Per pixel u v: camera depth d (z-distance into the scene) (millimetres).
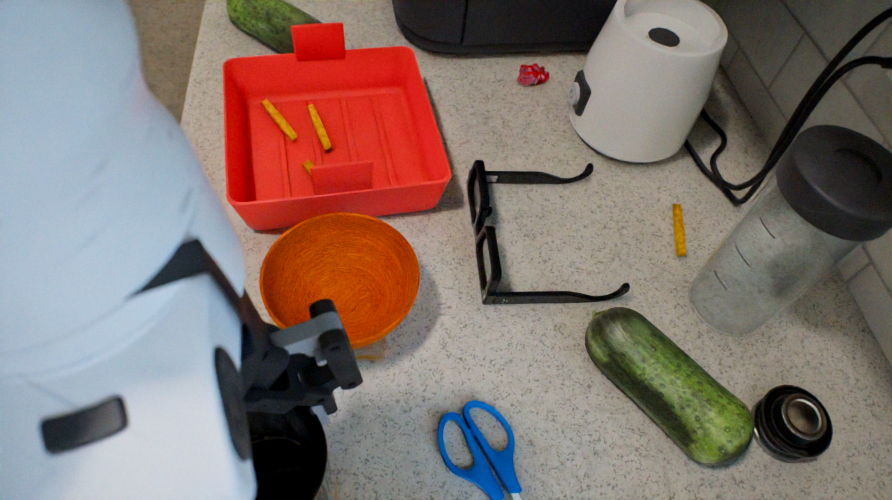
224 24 676
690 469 430
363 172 469
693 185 596
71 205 115
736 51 687
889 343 495
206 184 165
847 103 527
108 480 135
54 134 102
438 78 655
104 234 127
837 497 426
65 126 103
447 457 413
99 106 110
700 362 482
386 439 423
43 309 124
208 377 147
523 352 472
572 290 511
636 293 515
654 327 444
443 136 604
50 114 99
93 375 142
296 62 583
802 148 368
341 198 490
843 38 526
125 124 122
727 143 638
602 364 448
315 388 295
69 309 128
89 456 136
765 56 636
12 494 132
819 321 515
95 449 137
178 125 160
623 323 438
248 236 512
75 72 102
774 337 502
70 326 130
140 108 130
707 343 493
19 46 90
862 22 504
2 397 138
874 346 505
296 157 564
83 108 106
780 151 483
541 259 526
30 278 119
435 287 499
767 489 426
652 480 423
